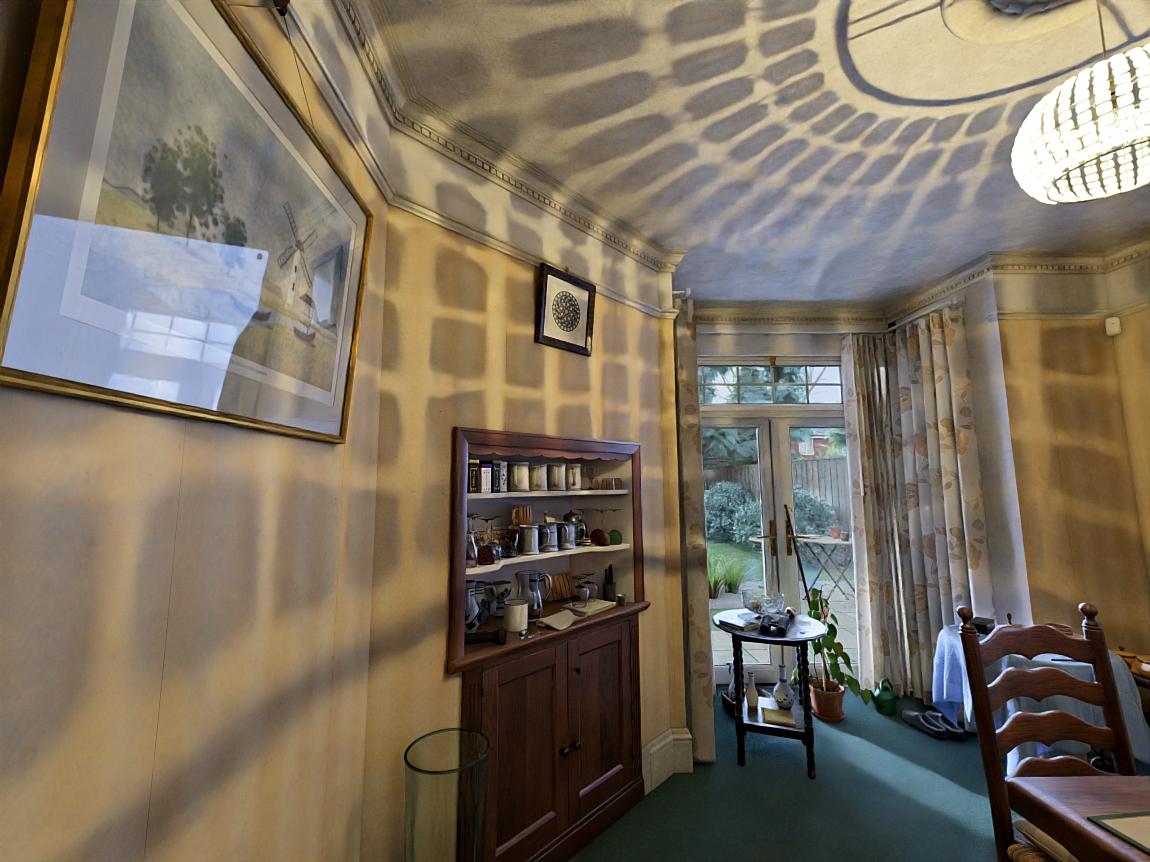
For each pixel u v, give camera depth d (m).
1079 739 1.393
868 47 1.426
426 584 1.554
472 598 1.853
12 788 0.498
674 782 2.320
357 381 1.329
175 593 0.702
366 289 1.394
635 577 2.328
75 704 0.560
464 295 1.757
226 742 0.809
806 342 3.623
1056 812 0.990
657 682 2.398
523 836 1.720
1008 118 1.713
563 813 1.860
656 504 2.524
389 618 1.459
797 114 1.679
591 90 1.567
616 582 2.374
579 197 2.144
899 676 3.183
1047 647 1.444
